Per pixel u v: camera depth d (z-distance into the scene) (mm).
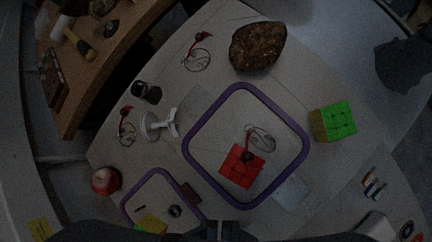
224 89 311
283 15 419
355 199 326
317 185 267
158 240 81
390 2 515
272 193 279
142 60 690
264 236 289
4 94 258
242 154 232
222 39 312
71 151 444
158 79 347
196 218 323
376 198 297
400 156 789
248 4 446
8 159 205
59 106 354
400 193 285
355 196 326
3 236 134
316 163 269
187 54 331
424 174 705
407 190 277
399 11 504
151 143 349
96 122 475
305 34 404
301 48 274
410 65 223
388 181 299
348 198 331
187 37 331
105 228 83
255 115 297
